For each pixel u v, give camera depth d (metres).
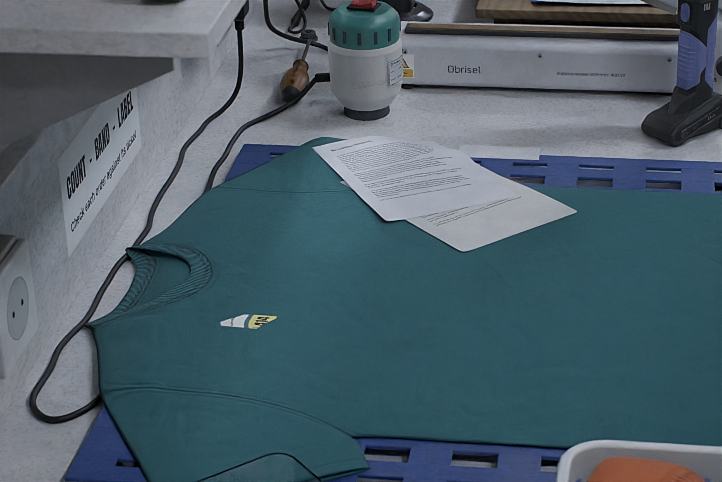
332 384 1.559
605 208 1.852
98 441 1.498
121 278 1.783
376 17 2.059
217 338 1.635
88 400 1.581
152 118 1.983
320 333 1.639
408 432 1.491
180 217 1.873
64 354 1.653
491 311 1.666
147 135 1.966
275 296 1.703
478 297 1.691
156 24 1.194
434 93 2.188
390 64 2.080
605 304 1.672
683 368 1.565
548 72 2.158
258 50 2.335
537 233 1.805
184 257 1.771
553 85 2.165
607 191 1.891
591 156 2.010
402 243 1.794
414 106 2.153
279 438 1.485
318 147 2.007
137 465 1.473
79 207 1.741
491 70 2.168
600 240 1.788
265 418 1.513
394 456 1.489
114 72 1.220
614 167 1.952
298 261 1.766
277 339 1.631
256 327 1.651
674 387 1.538
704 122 2.038
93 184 1.781
